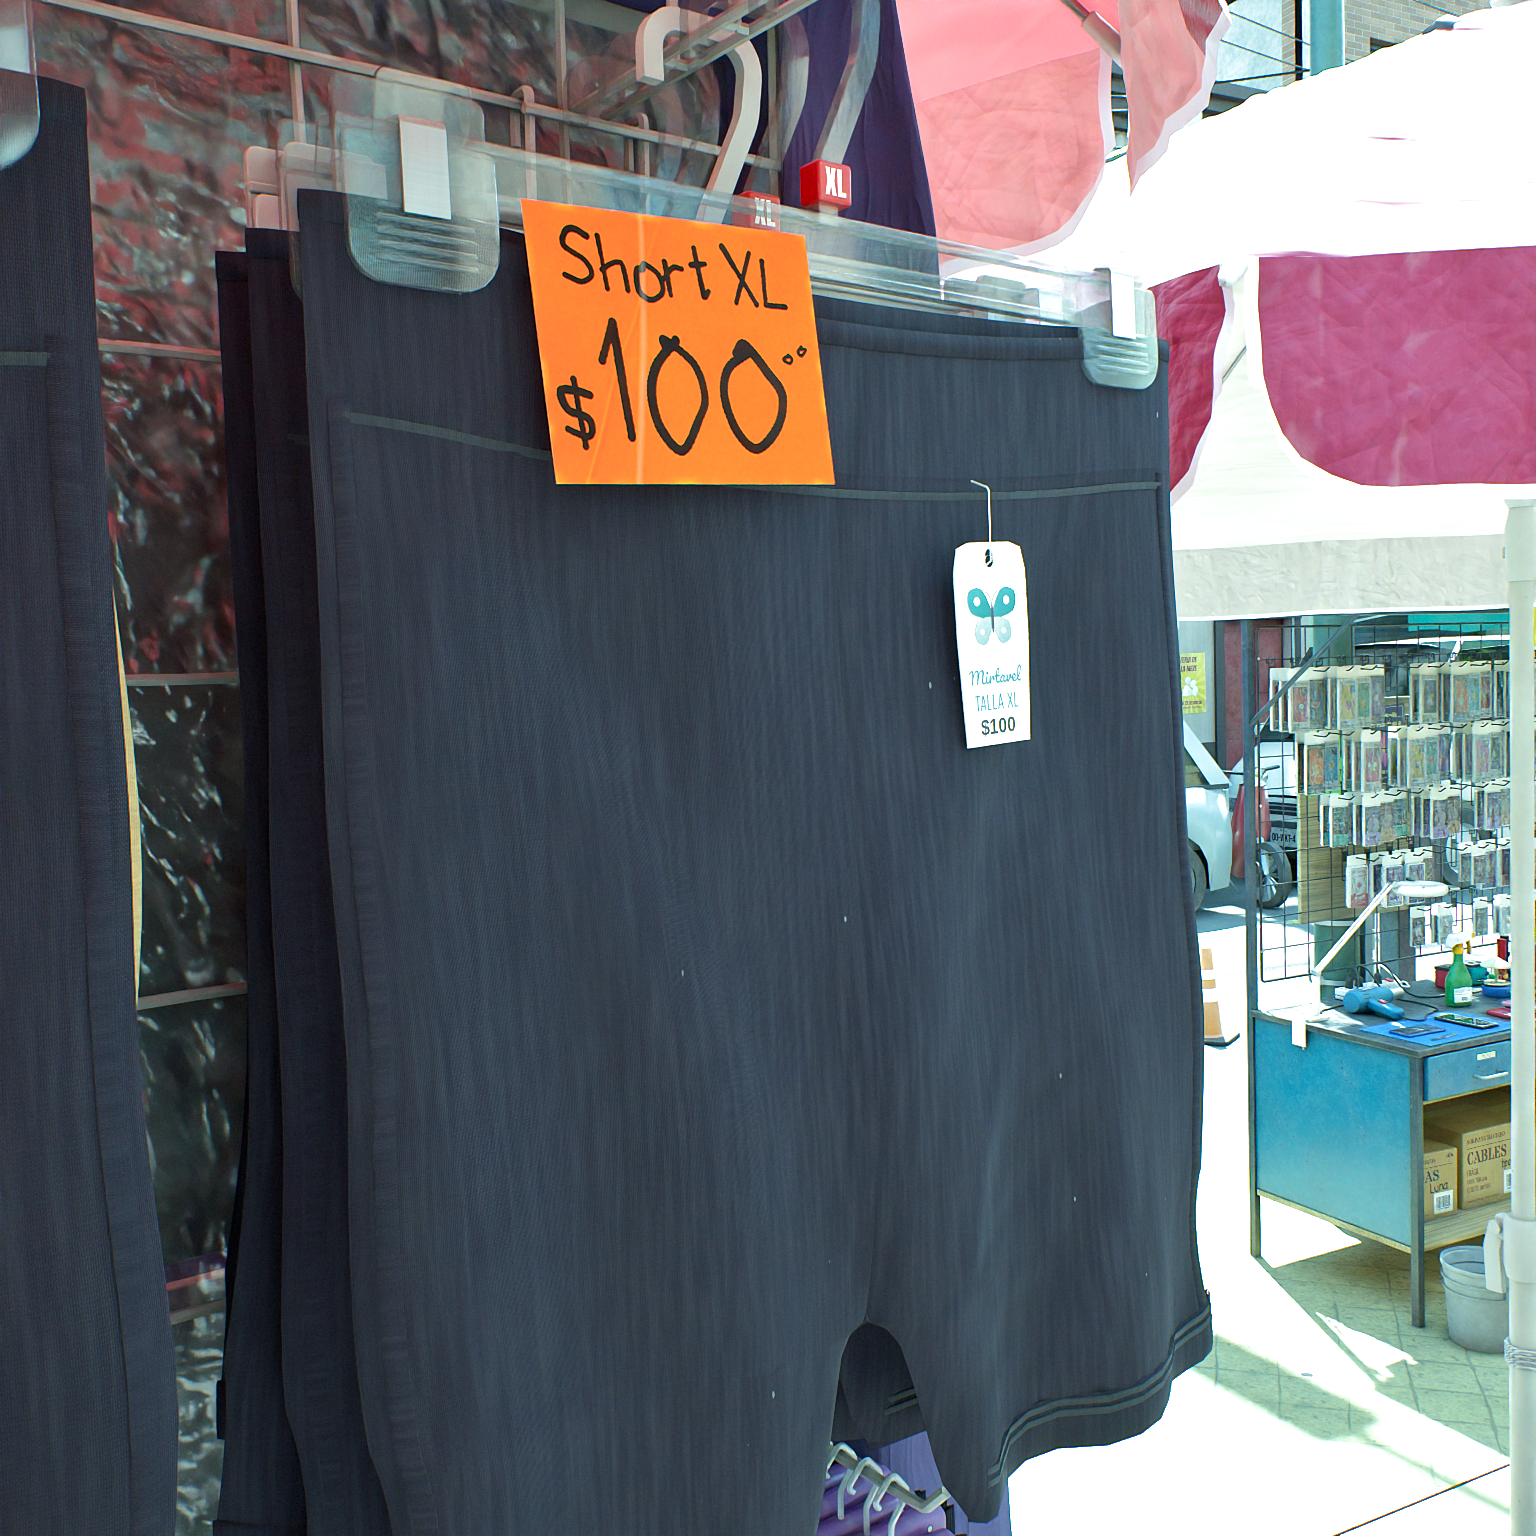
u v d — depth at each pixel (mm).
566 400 384
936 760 471
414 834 365
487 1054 377
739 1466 424
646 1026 404
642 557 409
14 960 278
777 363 426
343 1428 398
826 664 450
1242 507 2748
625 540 406
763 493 432
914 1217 463
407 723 364
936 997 465
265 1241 409
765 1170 426
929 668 471
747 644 428
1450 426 822
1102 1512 3301
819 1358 450
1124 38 758
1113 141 843
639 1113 405
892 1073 456
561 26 548
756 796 431
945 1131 469
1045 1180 509
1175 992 545
